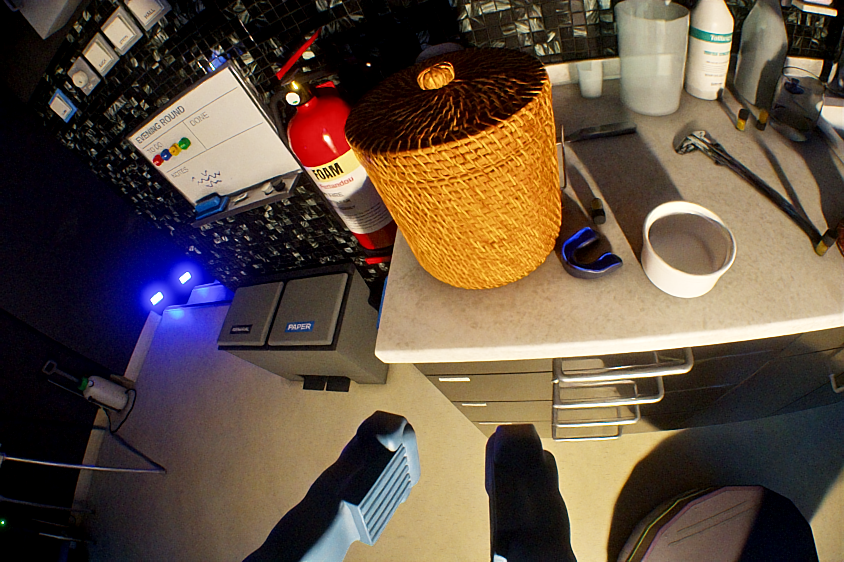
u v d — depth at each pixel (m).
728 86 0.413
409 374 1.335
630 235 0.355
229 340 1.155
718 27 0.309
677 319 0.289
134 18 0.475
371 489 0.100
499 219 0.297
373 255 0.849
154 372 1.961
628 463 0.891
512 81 0.250
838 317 0.206
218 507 1.291
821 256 0.239
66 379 1.682
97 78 0.581
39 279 1.422
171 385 1.826
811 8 0.222
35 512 1.241
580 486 0.914
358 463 0.113
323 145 0.585
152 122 0.710
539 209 0.308
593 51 0.500
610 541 0.790
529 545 0.076
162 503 1.397
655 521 0.659
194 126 0.726
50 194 1.474
